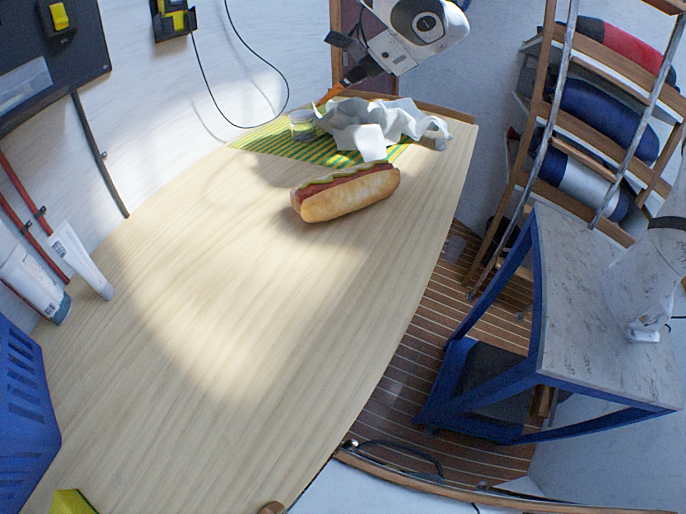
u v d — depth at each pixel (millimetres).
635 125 288
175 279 263
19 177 116
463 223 1526
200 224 330
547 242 341
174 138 405
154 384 172
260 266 276
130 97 262
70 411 112
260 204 352
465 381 677
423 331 1059
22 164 115
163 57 273
